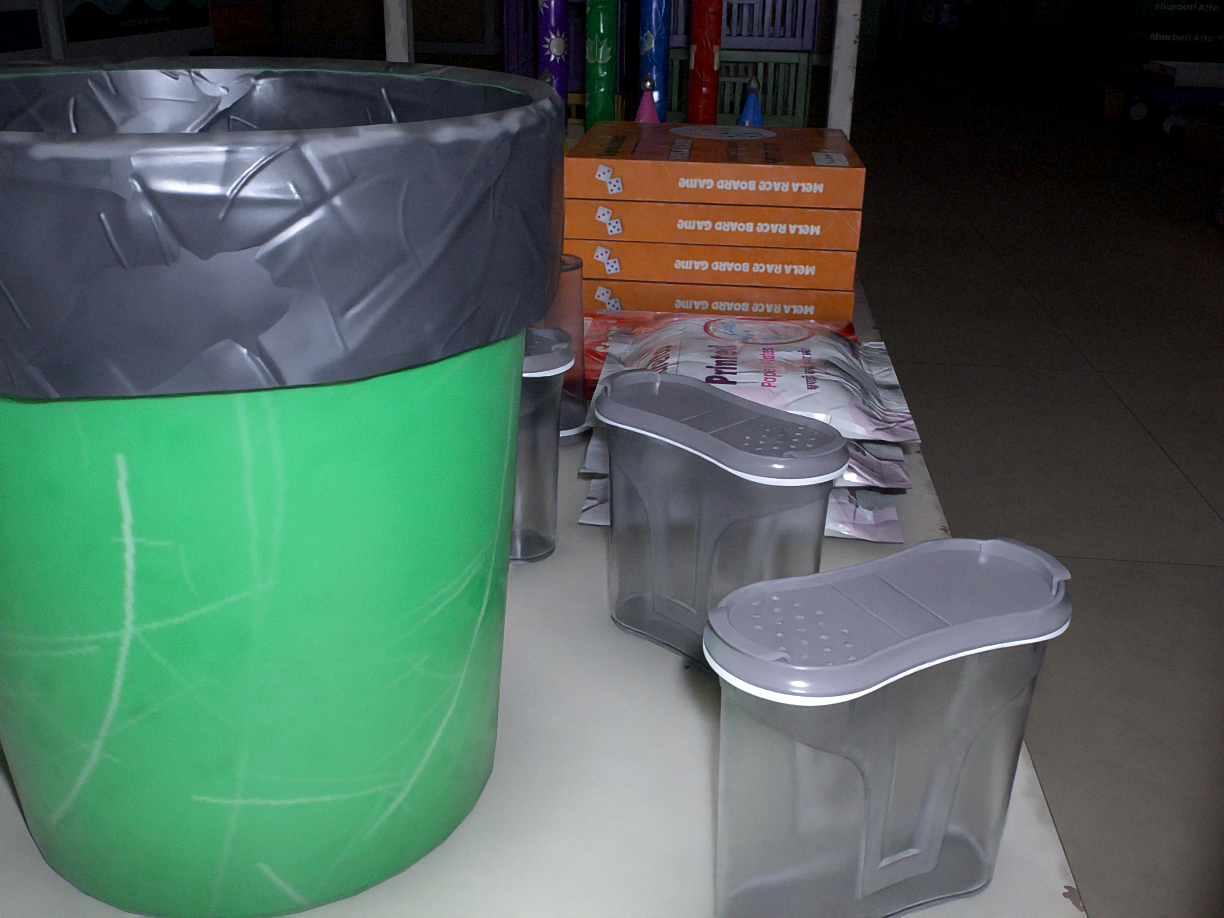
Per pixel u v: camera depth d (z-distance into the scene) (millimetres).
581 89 2837
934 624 373
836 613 378
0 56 3096
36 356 299
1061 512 1258
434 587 391
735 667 352
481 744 454
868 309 1149
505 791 477
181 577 344
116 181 285
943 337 1838
